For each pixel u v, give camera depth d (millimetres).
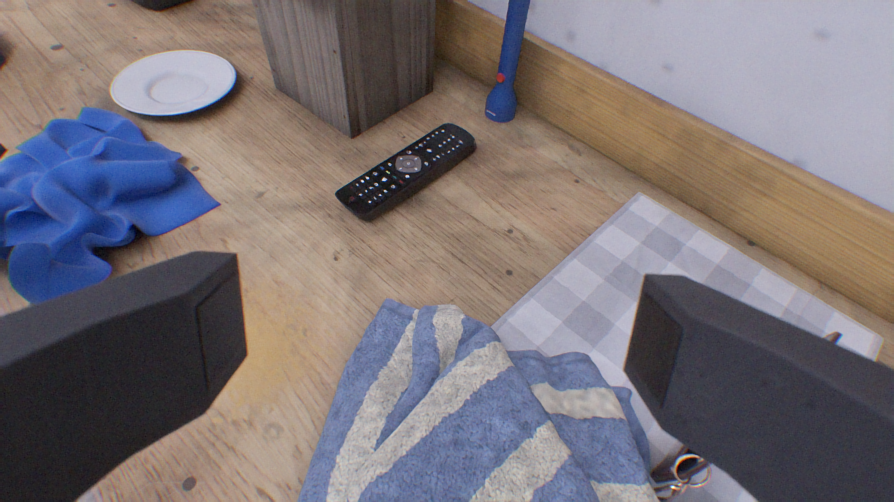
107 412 70
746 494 341
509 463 282
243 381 369
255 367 375
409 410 325
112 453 72
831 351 71
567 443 315
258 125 566
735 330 76
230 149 536
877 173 413
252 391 364
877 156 406
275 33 534
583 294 441
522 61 584
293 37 514
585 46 544
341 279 435
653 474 328
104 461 71
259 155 533
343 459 310
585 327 418
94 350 66
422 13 535
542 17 564
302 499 303
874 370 67
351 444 314
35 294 372
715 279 463
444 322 380
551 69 560
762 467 73
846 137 414
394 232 475
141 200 471
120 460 73
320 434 347
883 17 358
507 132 591
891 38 361
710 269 471
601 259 470
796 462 68
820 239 448
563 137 592
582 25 533
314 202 493
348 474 304
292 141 552
